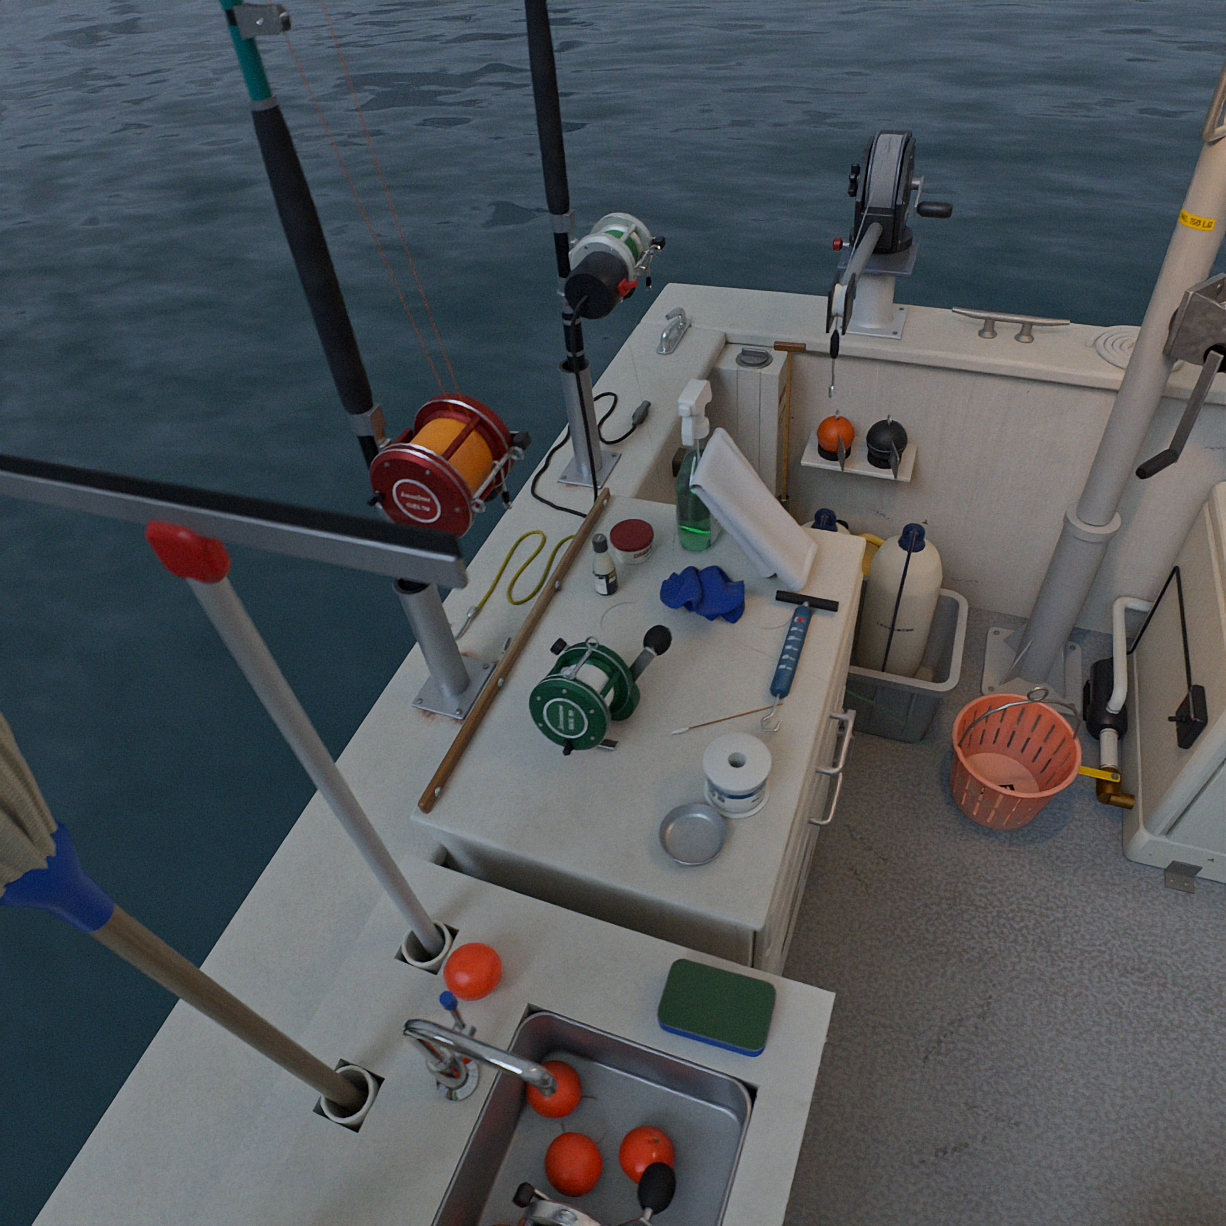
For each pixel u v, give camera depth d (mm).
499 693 1160
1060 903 1705
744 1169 730
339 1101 800
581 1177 803
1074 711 1673
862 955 1681
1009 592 2212
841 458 1908
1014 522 2050
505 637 1327
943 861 1802
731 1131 859
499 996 863
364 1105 793
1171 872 1714
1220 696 1412
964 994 1604
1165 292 1353
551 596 1270
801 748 1050
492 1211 827
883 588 1805
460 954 847
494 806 1036
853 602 1267
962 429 1923
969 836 1835
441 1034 644
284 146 691
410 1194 740
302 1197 744
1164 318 1377
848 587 1232
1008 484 1980
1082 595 1853
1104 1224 1314
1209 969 1574
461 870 1141
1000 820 1794
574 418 1496
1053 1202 1345
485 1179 824
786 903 1160
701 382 1155
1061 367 1705
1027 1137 1418
